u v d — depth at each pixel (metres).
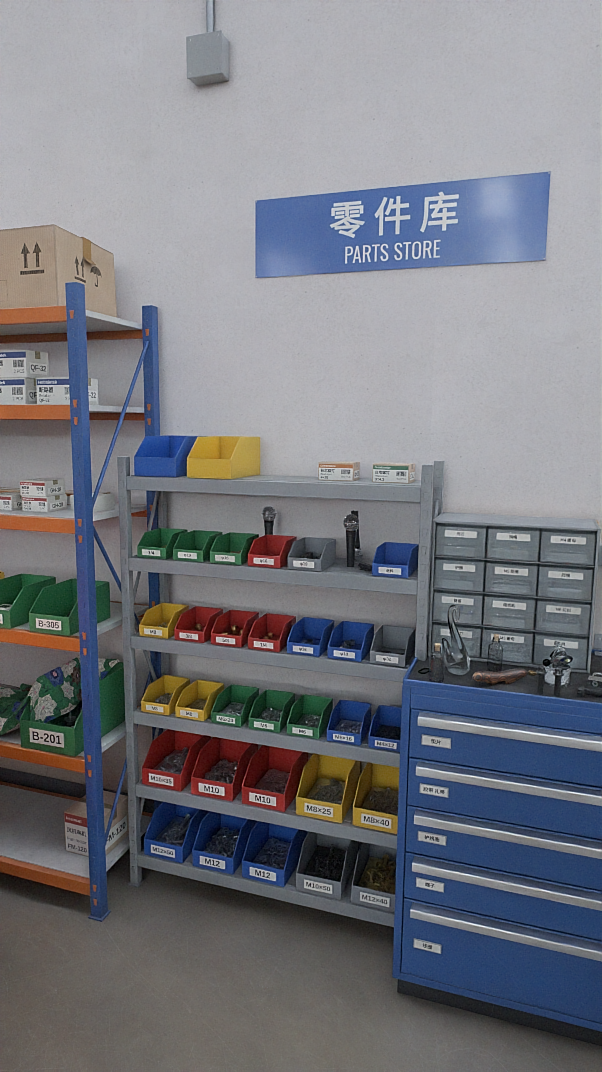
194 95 2.285
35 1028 1.876
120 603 2.584
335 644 2.180
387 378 2.214
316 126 2.174
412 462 2.227
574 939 1.781
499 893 1.835
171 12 2.271
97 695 2.198
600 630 2.115
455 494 2.197
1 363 2.236
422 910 1.884
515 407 2.103
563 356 2.040
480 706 1.780
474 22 1.990
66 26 2.396
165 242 2.392
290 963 2.114
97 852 2.255
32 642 2.222
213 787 2.311
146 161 2.372
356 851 2.414
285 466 2.367
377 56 2.087
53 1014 1.922
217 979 2.050
